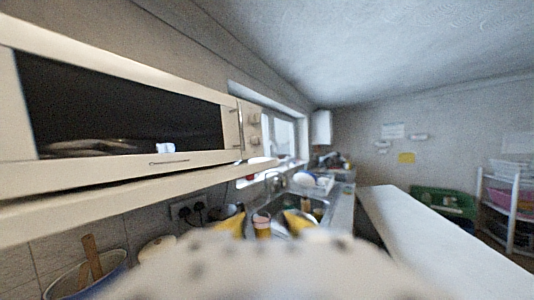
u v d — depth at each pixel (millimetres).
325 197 897
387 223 759
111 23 383
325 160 1704
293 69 945
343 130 2109
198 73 592
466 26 643
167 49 496
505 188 1249
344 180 1194
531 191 1144
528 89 1127
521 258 1024
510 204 1095
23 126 120
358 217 1677
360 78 1124
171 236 440
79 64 144
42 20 299
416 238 613
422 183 1603
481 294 379
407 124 1629
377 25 615
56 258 308
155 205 459
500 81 1199
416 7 539
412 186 1601
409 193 1688
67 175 138
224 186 697
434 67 1002
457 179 1427
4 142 113
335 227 570
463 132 1367
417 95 1533
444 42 744
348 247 52
